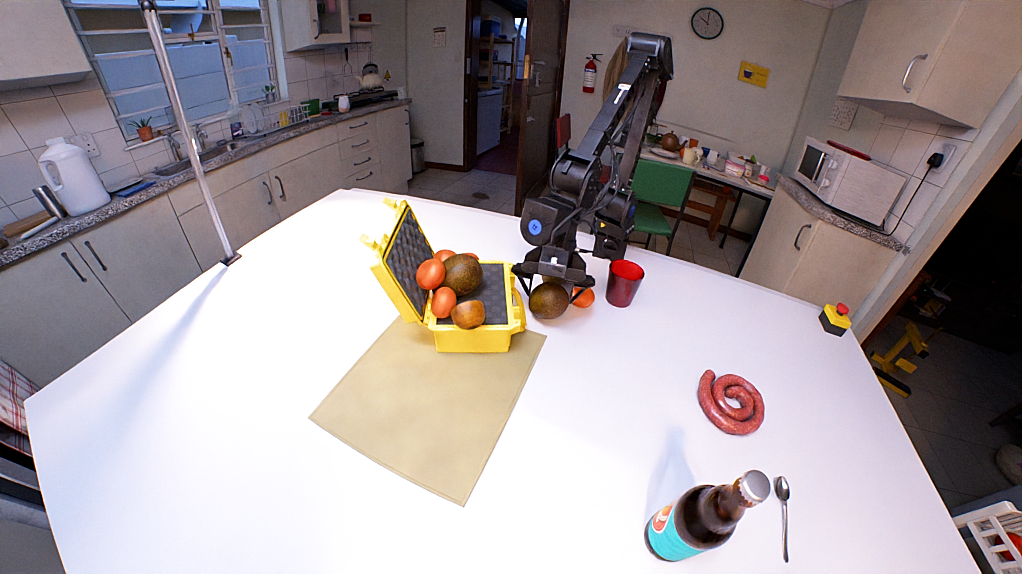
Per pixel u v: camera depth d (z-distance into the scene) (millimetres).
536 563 319
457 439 456
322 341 583
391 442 440
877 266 993
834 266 1104
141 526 248
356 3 2021
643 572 303
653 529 318
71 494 242
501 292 626
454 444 449
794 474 383
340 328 615
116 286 855
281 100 1857
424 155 3577
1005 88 458
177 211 1064
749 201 2542
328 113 1937
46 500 224
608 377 562
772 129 2095
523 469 426
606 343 627
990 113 511
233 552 264
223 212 1317
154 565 220
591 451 450
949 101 567
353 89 2458
